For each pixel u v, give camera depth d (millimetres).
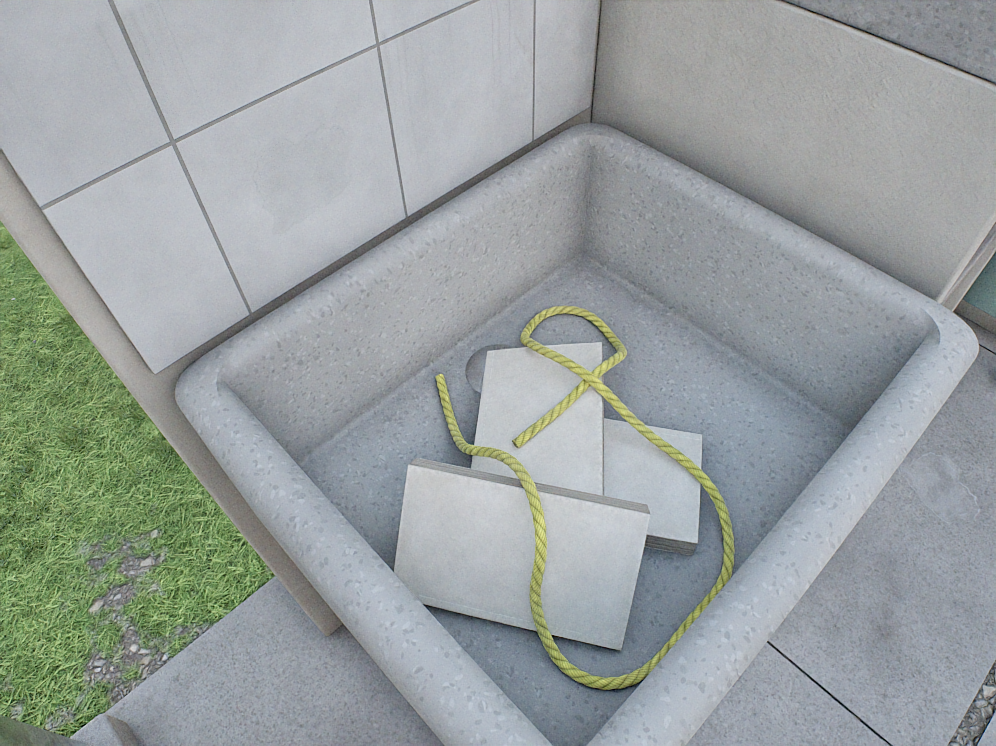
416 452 600
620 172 628
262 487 417
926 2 402
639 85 609
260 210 455
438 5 460
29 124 324
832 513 393
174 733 879
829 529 388
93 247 385
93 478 1126
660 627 502
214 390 461
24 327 1344
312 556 392
